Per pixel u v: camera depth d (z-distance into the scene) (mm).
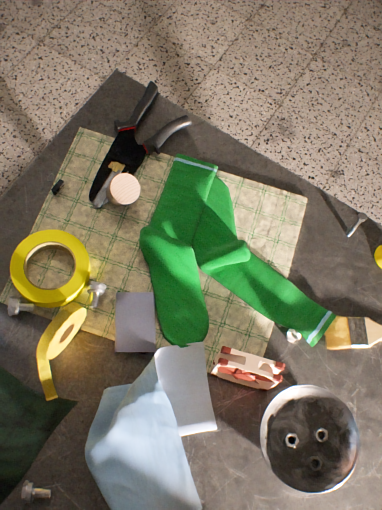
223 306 907
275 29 2275
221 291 917
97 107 1033
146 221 951
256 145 2048
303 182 1017
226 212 964
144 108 1015
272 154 2040
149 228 912
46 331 781
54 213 939
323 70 2218
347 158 2068
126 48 2157
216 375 852
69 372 847
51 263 905
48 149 989
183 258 897
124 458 799
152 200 967
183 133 1031
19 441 801
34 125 1984
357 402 874
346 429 833
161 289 897
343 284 949
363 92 2197
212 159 1016
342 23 2328
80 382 843
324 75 2209
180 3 2275
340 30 2311
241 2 2313
